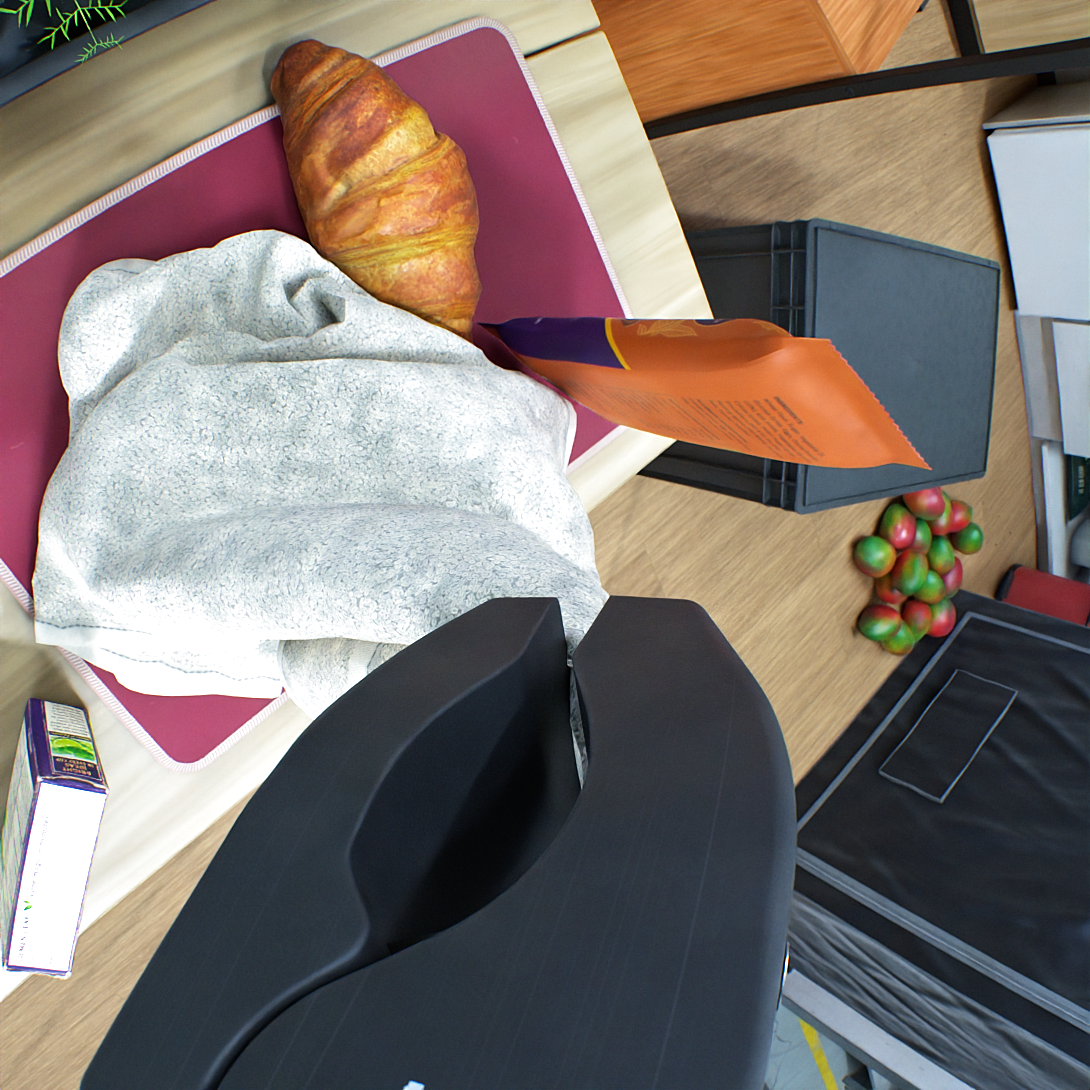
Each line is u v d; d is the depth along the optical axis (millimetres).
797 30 709
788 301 1031
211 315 289
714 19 759
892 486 1205
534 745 131
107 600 239
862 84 704
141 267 274
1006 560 2496
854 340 1066
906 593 1862
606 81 374
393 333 288
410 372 282
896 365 1139
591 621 159
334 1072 65
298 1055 66
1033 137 1715
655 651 118
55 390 274
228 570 209
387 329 286
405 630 180
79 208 263
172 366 262
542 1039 65
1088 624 2225
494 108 342
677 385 268
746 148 1416
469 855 121
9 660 290
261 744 364
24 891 245
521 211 364
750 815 83
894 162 1681
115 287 262
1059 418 2265
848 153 1582
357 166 277
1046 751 1765
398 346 293
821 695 1999
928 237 1820
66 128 251
